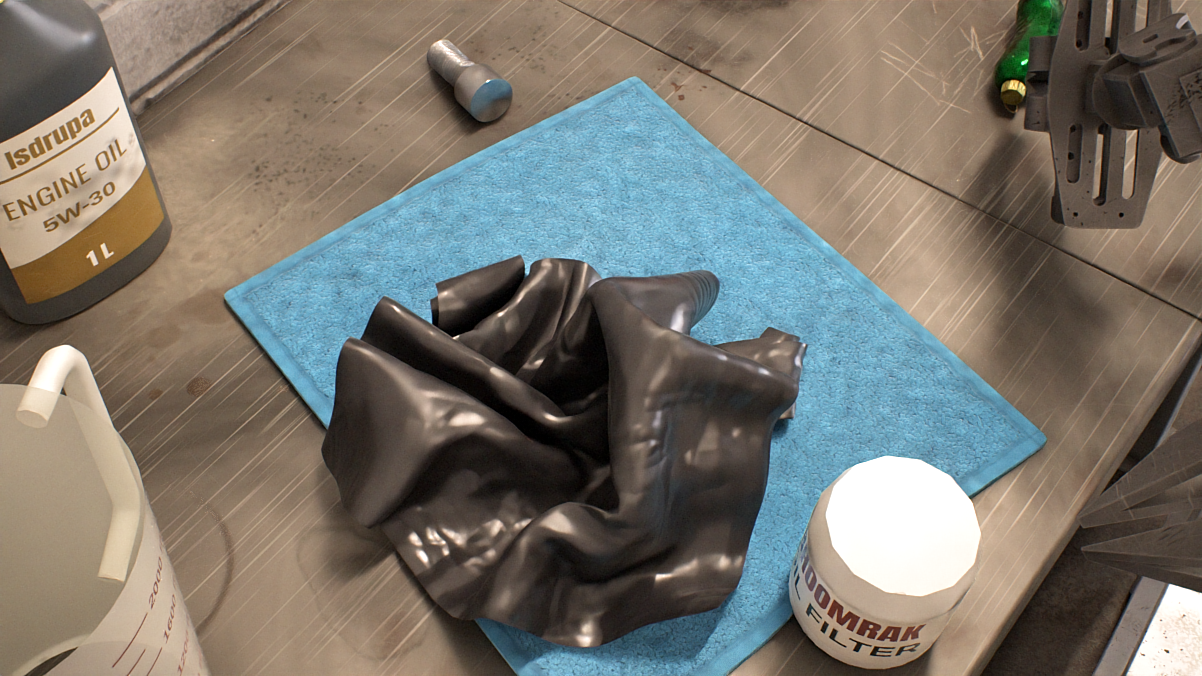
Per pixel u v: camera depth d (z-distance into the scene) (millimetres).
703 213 903
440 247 893
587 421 764
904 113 958
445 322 803
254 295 873
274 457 811
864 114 958
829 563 676
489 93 943
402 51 1004
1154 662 793
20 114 761
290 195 927
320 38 1014
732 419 747
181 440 819
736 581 748
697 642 735
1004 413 811
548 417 762
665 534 738
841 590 674
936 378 826
